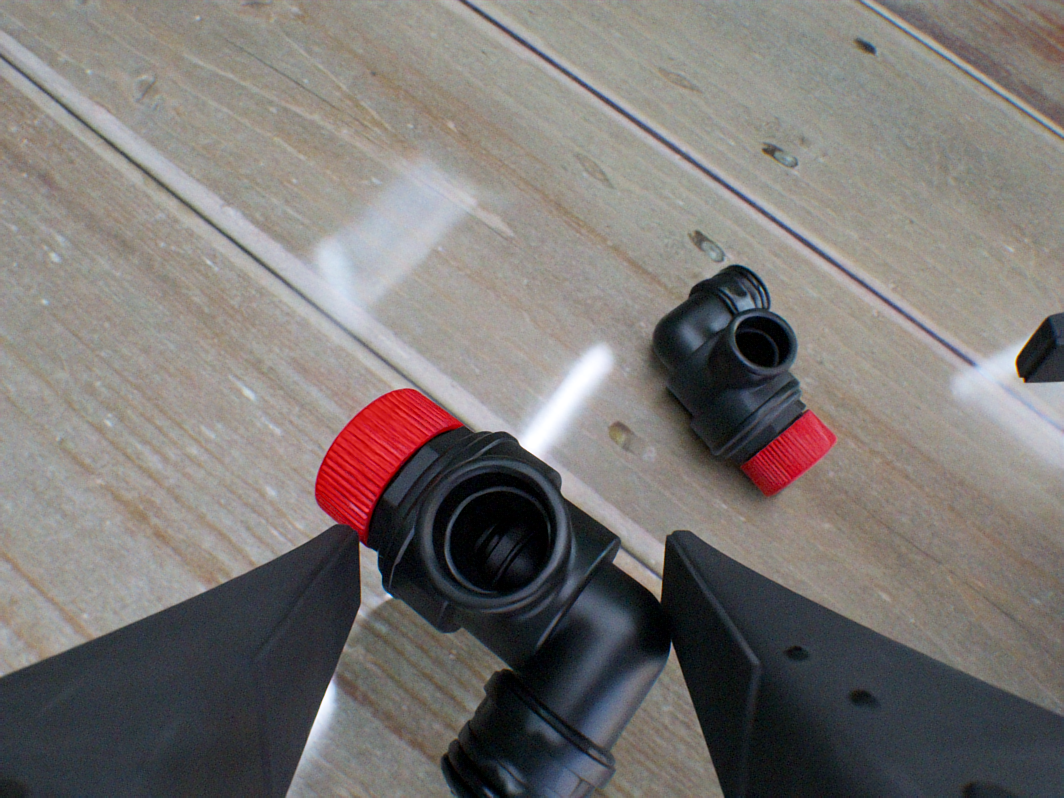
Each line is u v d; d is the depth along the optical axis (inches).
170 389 8.46
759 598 3.58
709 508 8.87
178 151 9.56
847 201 10.82
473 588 3.75
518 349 9.25
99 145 9.43
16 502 7.80
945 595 8.90
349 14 10.75
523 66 10.85
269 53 10.31
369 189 9.75
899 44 12.18
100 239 8.98
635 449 9.00
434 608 4.23
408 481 4.45
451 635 7.96
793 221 10.55
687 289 9.90
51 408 8.19
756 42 11.70
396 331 9.10
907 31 12.32
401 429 4.61
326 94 10.19
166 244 9.08
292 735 3.29
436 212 9.77
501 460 3.70
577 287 9.67
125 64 9.92
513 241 9.78
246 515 8.09
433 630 7.95
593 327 9.50
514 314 9.41
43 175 9.17
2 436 8.01
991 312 10.49
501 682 4.14
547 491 3.61
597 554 4.23
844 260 10.44
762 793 2.89
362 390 8.78
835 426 9.49
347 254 9.38
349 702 7.59
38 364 8.34
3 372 8.25
